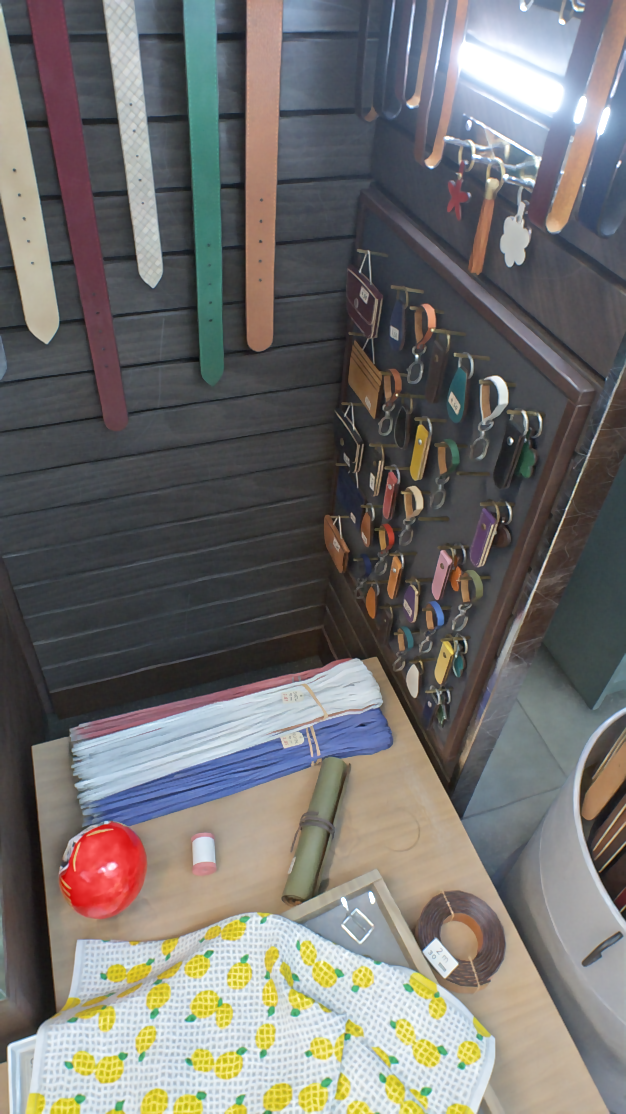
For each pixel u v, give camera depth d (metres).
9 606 1.264
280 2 0.749
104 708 1.518
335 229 0.972
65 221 0.855
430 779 1.052
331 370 1.127
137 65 0.748
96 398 1.026
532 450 0.678
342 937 0.871
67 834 0.969
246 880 0.938
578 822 0.876
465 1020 0.785
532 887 1.019
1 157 0.762
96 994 0.833
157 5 0.744
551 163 0.542
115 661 1.432
